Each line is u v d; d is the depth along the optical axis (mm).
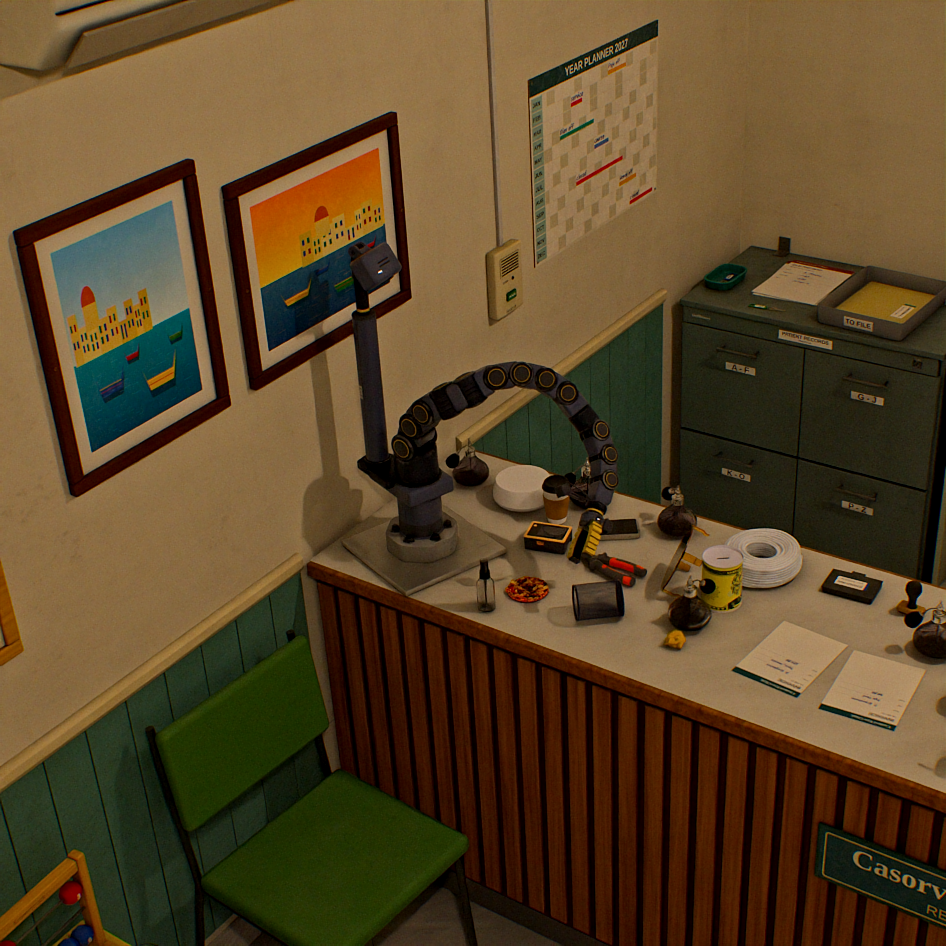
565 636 3136
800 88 4647
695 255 4757
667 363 4789
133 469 2929
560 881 3451
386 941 3639
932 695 2901
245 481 3218
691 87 4446
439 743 3484
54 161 2581
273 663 3251
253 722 3229
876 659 3006
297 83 3035
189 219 2870
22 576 2762
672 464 5019
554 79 3811
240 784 3226
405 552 3375
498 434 4023
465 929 3658
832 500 4654
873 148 4595
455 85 3478
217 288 2995
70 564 2854
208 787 3157
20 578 2759
